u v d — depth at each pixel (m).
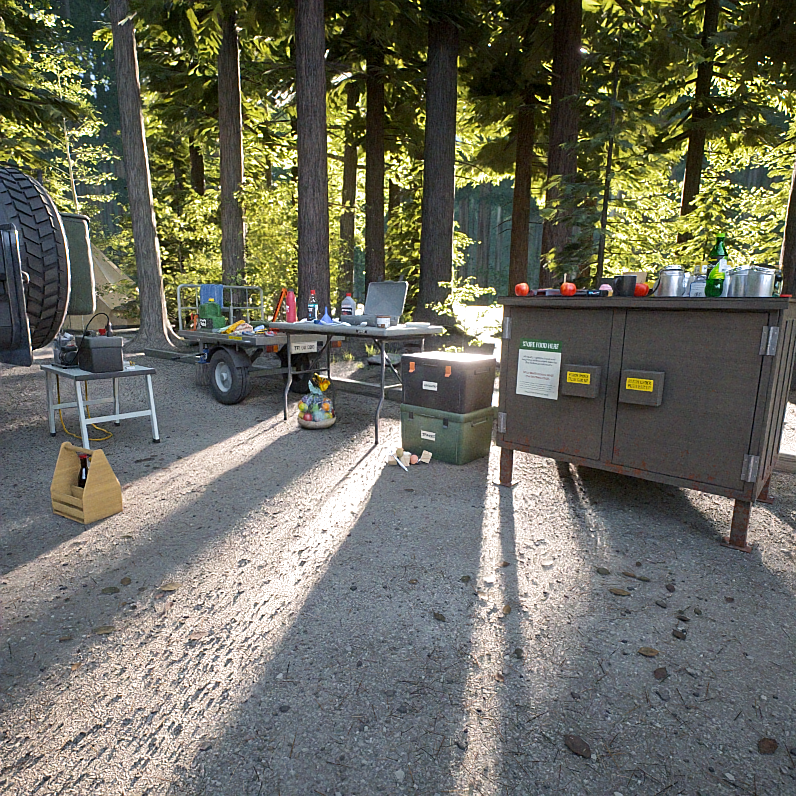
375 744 1.088
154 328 9.541
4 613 1.520
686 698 1.226
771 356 1.819
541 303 2.325
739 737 1.117
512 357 2.498
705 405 1.977
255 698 1.209
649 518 2.254
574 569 1.814
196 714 1.160
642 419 2.137
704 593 1.673
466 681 1.272
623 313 2.130
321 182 7.688
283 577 1.737
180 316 4.895
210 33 8.571
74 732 1.108
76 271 2.370
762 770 1.038
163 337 9.547
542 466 2.947
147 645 1.388
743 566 1.843
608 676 1.293
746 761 1.059
